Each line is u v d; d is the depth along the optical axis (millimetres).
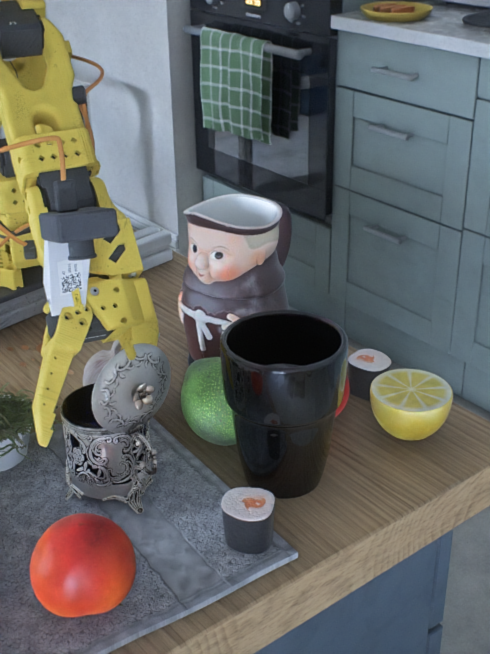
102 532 493
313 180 2457
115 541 494
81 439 553
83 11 2998
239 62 2460
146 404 532
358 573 574
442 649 1648
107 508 586
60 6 3111
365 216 2370
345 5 2240
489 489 640
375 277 2420
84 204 616
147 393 531
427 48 2045
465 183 2075
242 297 682
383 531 574
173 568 537
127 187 3120
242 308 687
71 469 574
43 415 570
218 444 639
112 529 499
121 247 614
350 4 2249
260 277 689
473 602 1748
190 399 631
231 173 2747
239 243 668
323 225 2527
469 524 1946
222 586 523
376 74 2191
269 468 581
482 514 1974
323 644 636
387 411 626
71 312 578
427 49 2046
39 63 699
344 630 646
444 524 619
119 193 3178
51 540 490
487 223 2059
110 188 3219
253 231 666
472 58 1957
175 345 782
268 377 539
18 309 819
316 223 2542
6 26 645
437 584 710
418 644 724
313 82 2341
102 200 619
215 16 2580
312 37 2295
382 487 607
